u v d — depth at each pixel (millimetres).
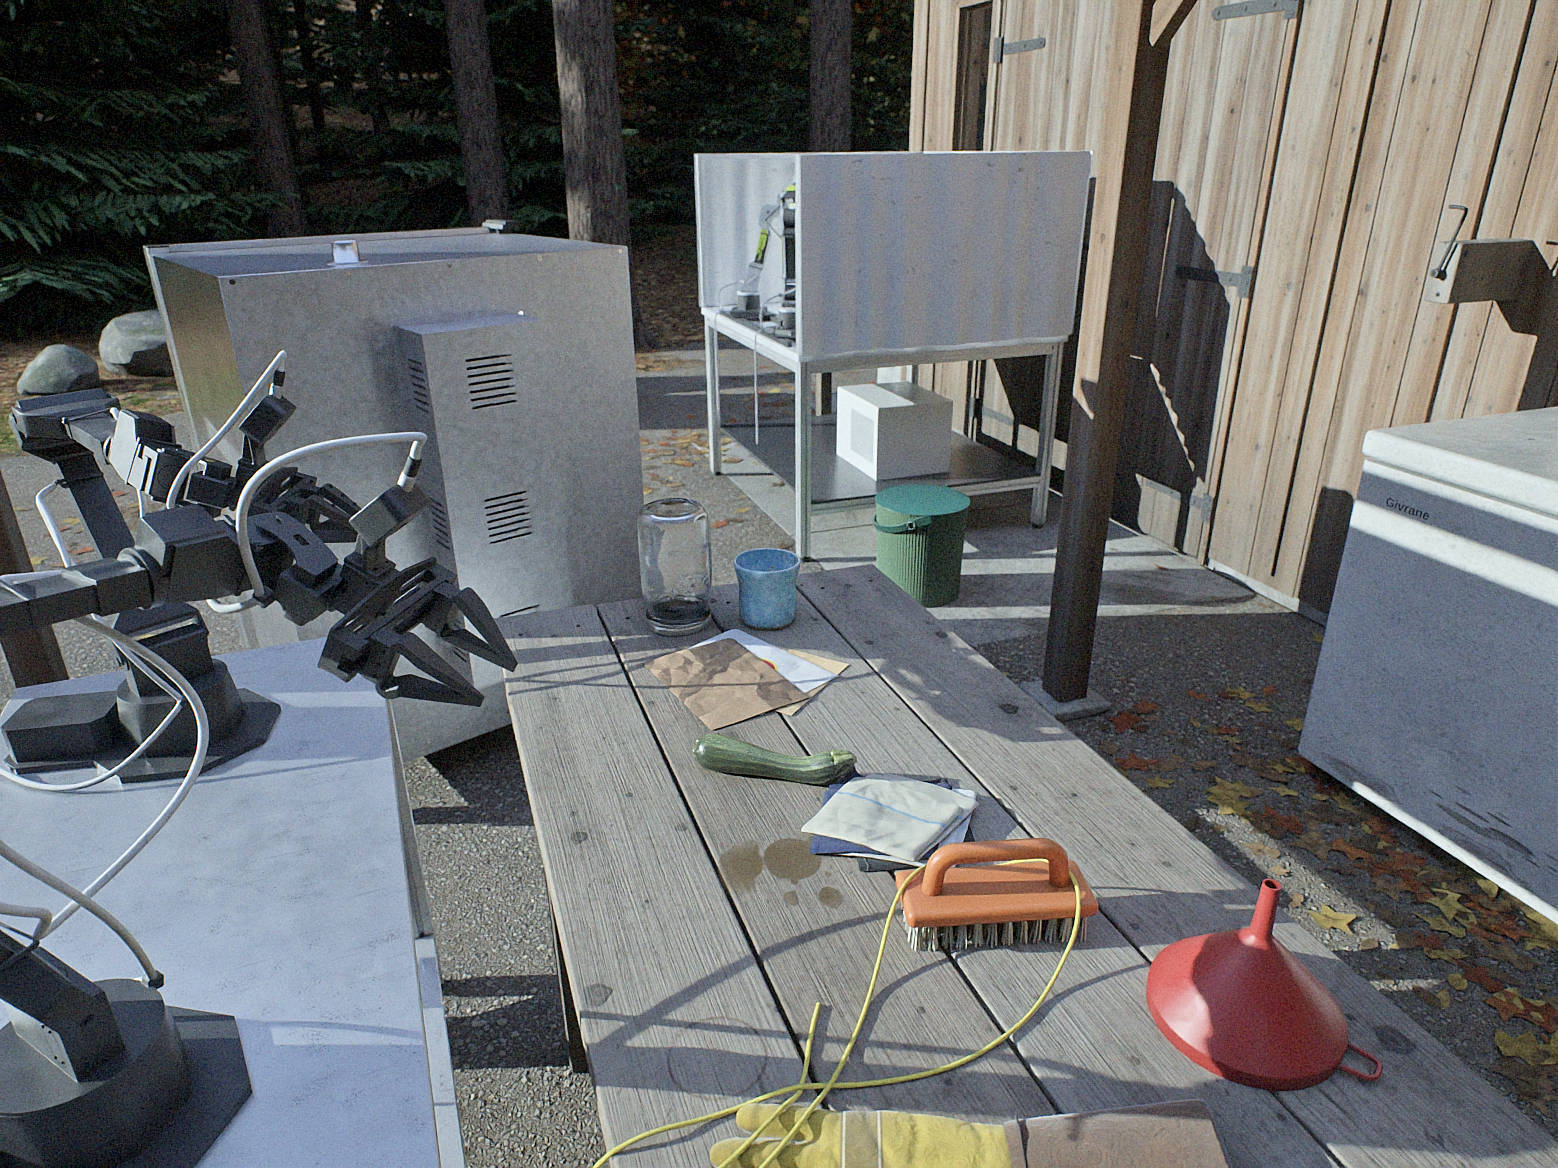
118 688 1248
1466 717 2033
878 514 3344
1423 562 2073
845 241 3301
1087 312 2367
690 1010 779
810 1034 753
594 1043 751
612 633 1389
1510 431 2126
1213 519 3589
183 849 1087
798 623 1413
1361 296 2909
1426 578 2072
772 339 3680
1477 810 2039
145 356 6814
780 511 4273
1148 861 937
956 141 4865
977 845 825
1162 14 2045
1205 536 3620
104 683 1430
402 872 1049
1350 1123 685
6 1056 739
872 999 788
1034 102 4228
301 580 778
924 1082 717
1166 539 3843
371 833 1109
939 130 4980
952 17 4725
